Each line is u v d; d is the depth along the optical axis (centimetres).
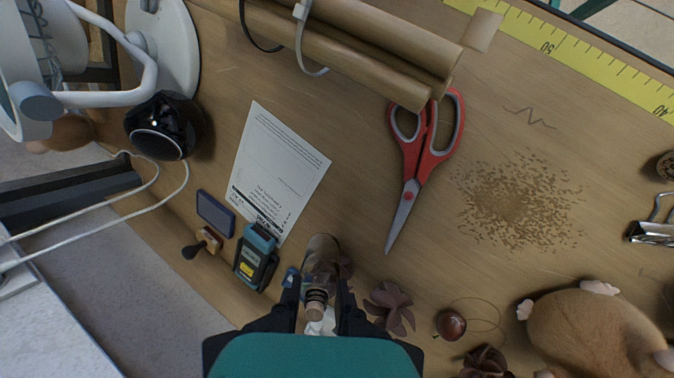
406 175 23.5
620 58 14.1
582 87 15.6
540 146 18.2
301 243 36.1
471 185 22.0
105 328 33.6
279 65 25.8
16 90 14.6
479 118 19.5
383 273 31.4
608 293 18.1
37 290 25.8
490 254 23.8
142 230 45.9
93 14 27.4
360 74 14.3
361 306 36.1
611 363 15.2
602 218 18.1
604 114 15.6
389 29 12.5
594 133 16.3
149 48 28.9
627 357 14.9
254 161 33.5
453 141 20.2
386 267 30.7
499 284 24.6
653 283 18.0
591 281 19.3
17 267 25.8
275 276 43.4
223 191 40.0
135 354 32.9
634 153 15.6
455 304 28.3
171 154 29.3
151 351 34.2
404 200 25.0
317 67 24.0
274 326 12.2
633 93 14.4
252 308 44.2
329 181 29.2
